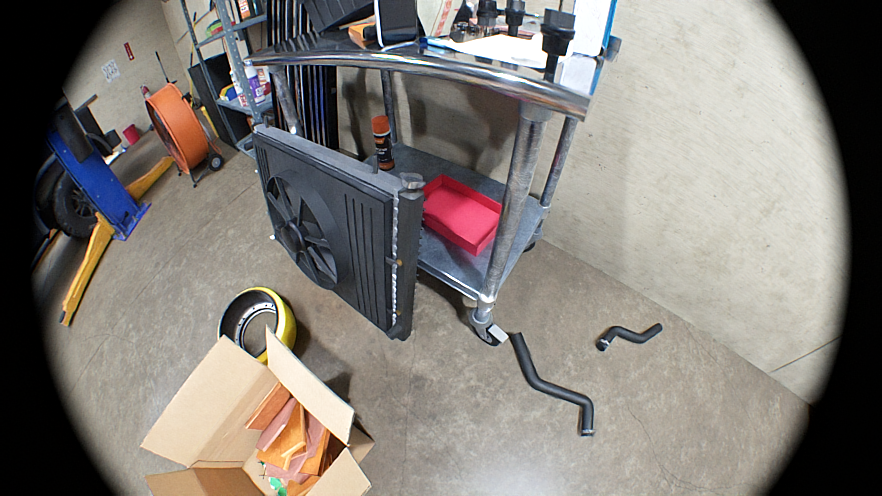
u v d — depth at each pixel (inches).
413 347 37.78
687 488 19.27
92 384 23.11
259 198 58.21
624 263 40.68
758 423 21.09
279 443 23.15
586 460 26.26
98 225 45.50
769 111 12.32
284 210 35.19
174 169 73.59
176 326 36.58
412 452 28.58
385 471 26.78
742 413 23.73
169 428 14.48
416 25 13.41
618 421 29.04
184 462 14.99
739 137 16.94
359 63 13.90
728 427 23.21
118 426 20.54
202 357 33.80
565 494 23.61
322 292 43.03
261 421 24.30
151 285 41.71
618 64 22.38
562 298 42.17
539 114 12.46
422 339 38.54
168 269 44.78
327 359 36.15
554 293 42.79
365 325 39.73
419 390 33.93
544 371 35.03
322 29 21.37
